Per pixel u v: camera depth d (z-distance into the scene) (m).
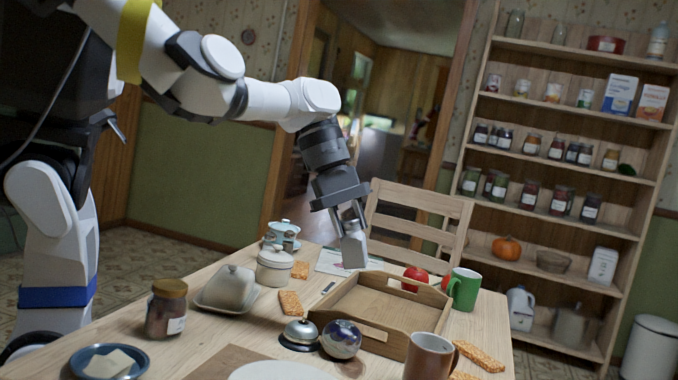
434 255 3.581
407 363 0.978
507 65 3.345
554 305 3.409
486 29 3.370
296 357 1.033
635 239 2.988
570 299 3.382
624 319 3.328
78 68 0.932
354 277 1.438
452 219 3.515
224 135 3.880
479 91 3.118
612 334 3.060
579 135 3.281
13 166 0.972
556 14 3.264
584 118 3.265
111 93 1.011
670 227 3.219
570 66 3.258
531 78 3.318
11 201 0.974
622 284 3.091
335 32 7.995
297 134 6.693
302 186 6.898
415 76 10.581
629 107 3.016
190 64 0.809
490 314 1.491
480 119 3.414
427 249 3.589
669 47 3.122
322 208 1.048
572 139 3.292
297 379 0.935
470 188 3.218
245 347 1.033
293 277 1.454
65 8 0.893
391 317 1.298
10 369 0.829
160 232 4.072
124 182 4.046
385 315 1.303
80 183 1.027
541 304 3.428
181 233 4.034
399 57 10.641
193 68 0.812
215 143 3.904
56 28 0.904
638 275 3.286
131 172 4.108
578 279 3.168
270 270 1.349
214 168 3.924
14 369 0.830
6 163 0.970
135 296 2.970
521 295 3.254
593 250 3.335
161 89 0.835
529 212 3.111
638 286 3.291
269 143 3.800
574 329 3.138
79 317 1.069
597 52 2.948
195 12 3.846
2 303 2.617
